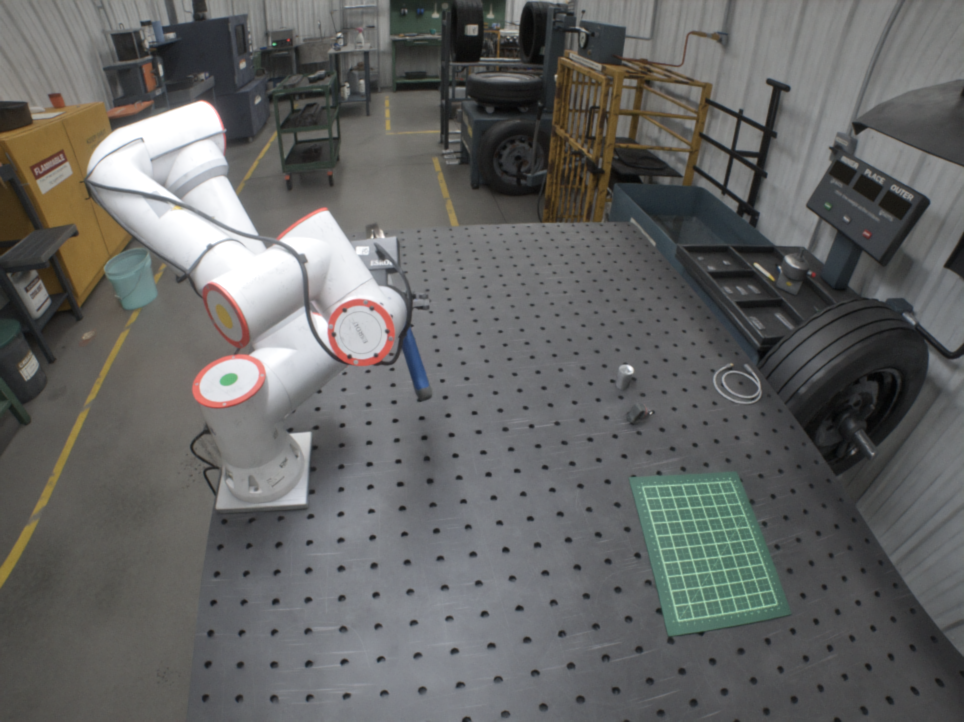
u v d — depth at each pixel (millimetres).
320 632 651
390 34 7230
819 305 1485
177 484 1812
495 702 593
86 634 1292
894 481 1526
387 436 943
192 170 670
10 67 2498
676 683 609
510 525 810
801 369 1107
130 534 1608
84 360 2337
